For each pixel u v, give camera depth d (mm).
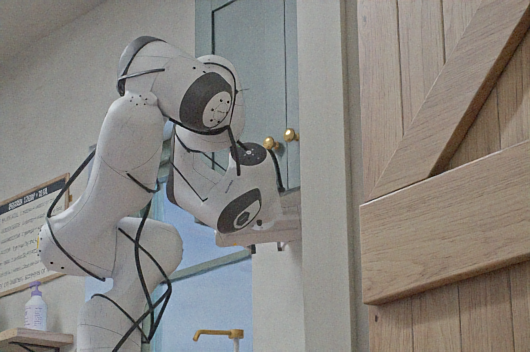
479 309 1734
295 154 3227
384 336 1878
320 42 2150
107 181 2392
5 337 4272
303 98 2156
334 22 2115
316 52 2153
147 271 2474
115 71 4465
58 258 2451
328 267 2040
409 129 1874
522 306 1674
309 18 2182
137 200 2414
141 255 2474
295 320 3580
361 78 2016
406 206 1849
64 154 4608
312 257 2071
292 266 3629
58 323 4440
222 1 3563
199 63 2384
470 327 1742
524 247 1655
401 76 1943
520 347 1665
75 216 2446
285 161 3250
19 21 4732
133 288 2454
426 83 1892
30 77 4882
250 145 2728
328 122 2082
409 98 1917
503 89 1763
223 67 2459
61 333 4326
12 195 4821
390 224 1871
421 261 1806
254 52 3433
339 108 2069
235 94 2472
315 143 2114
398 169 1879
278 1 3385
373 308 1907
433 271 1783
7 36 4850
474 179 1748
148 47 2407
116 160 2367
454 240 1760
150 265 2478
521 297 1677
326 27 2127
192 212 2736
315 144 2114
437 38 1888
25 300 4622
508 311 1692
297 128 3239
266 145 3263
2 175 4902
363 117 1997
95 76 4553
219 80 2357
